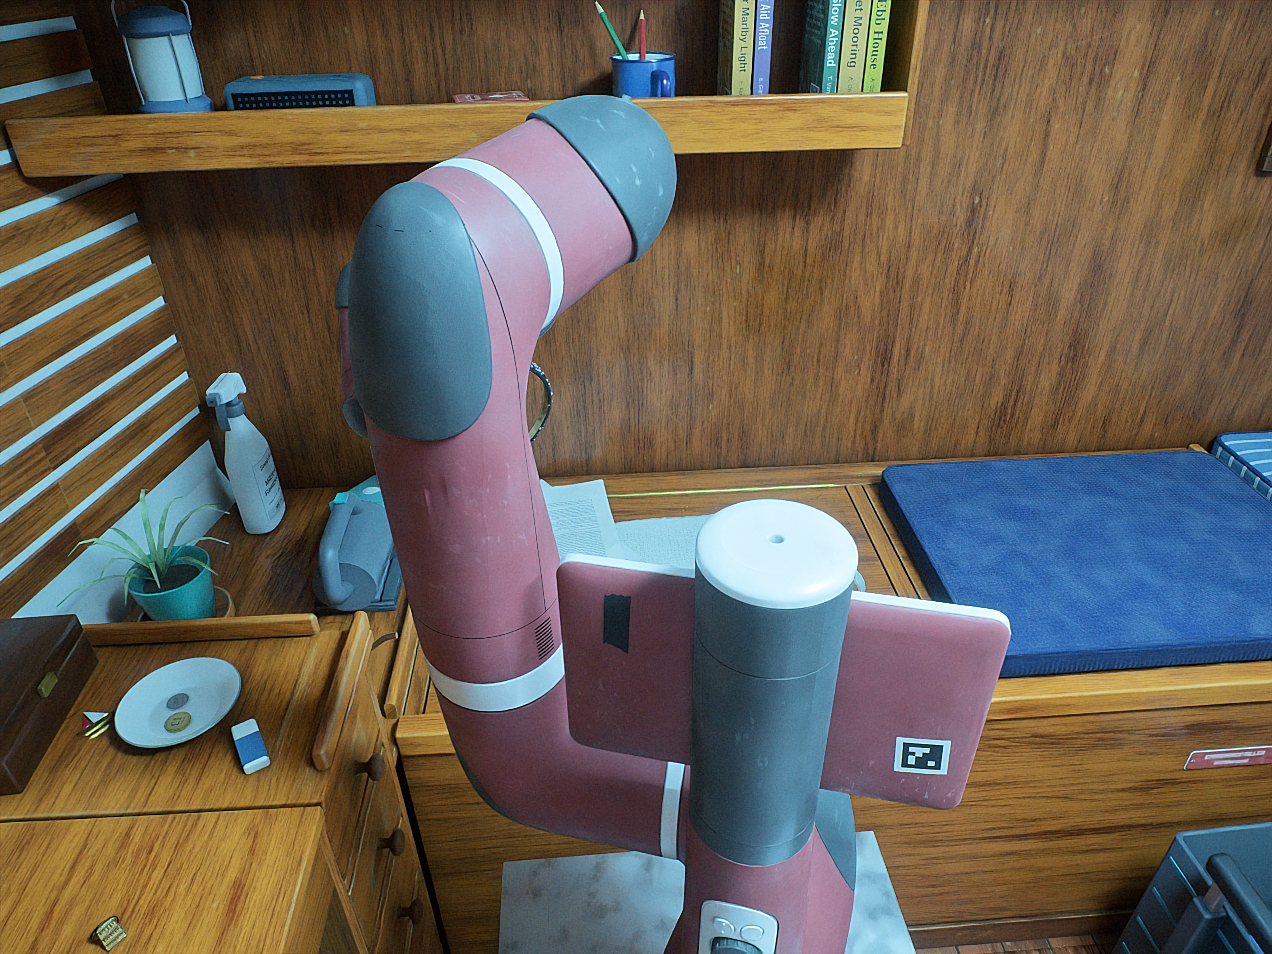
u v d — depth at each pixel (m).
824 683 0.445
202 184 1.224
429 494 0.471
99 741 0.777
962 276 1.371
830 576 0.409
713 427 1.494
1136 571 1.194
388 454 0.472
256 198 1.239
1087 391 1.501
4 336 1.037
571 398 1.446
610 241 0.487
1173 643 1.088
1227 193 1.323
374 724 0.936
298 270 1.300
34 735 0.752
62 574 1.152
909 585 1.260
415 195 0.410
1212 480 1.391
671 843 0.611
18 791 0.728
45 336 1.091
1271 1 1.178
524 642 0.551
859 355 1.436
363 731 0.893
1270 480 1.416
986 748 1.103
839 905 0.611
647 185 0.498
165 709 0.799
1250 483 1.455
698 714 0.482
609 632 0.514
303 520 1.422
